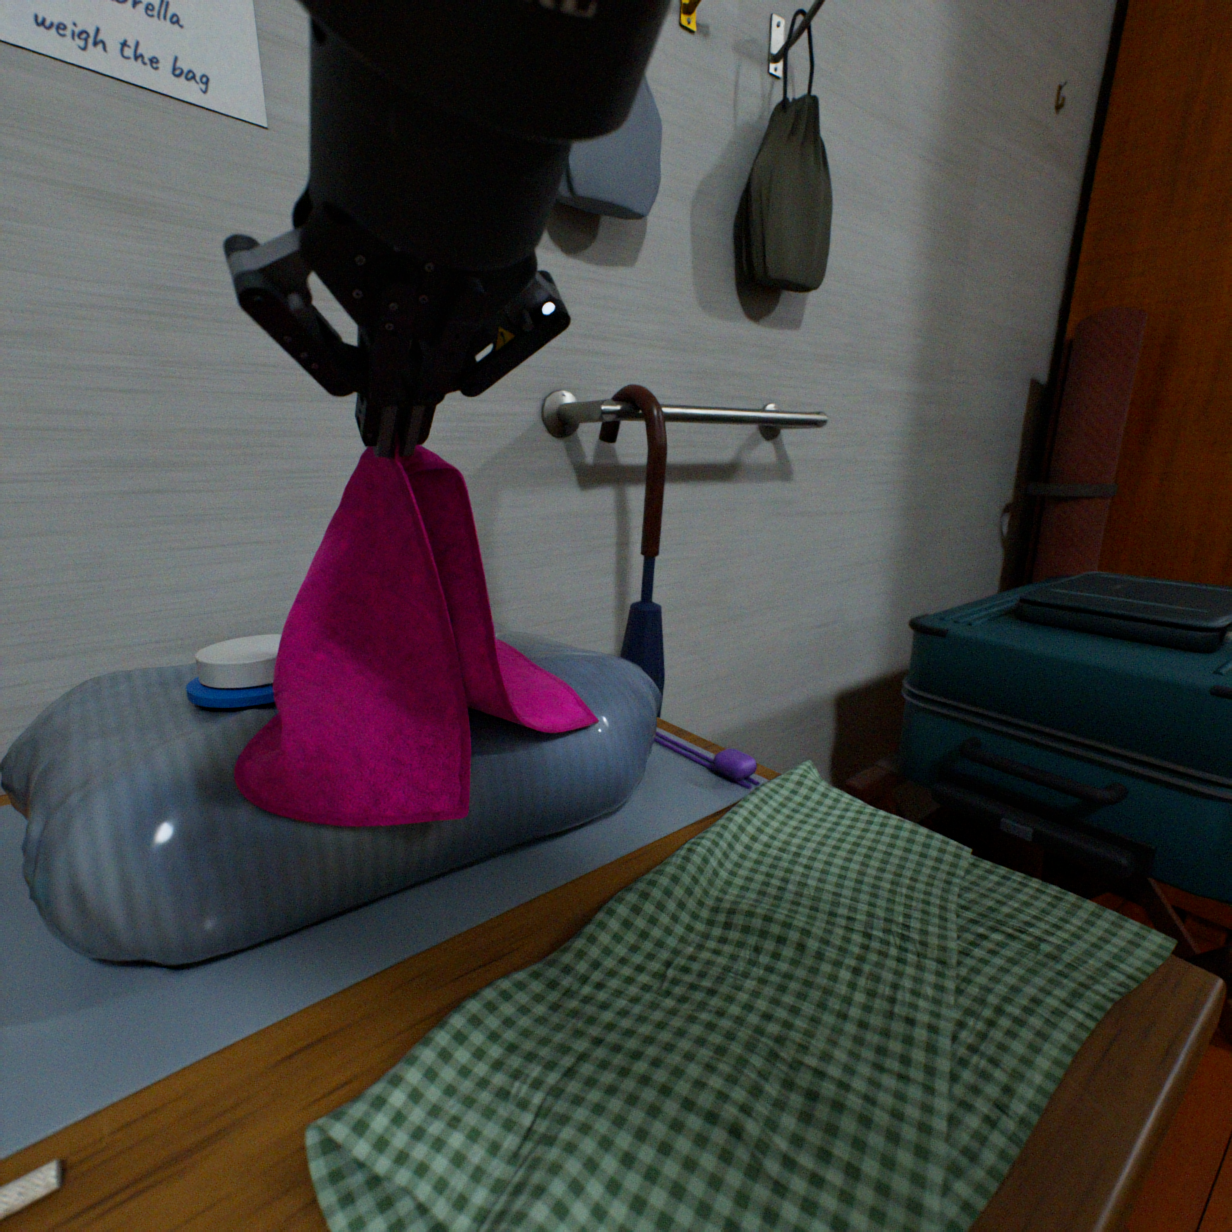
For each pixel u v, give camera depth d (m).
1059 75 1.173
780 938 0.308
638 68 0.174
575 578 0.744
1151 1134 0.230
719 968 0.293
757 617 0.959
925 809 1.466
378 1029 0.266
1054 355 1.404
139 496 0.484
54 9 0.413
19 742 0.371
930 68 0.950
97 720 0.351
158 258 0.464
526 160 0.187
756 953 0.302
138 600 0.496
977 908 0.334
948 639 0.833
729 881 0.352
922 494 1.181
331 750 0.290
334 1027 0.267
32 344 0.435
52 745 0.341
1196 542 1.241
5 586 0.450
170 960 0.276
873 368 1.013
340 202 0.198
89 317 0.448
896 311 1.021
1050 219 1.267
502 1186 0.207
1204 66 1.144
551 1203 0.196
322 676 0.317
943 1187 0.210
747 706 0.987
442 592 0.328
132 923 0.262
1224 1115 1.009
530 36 0.148
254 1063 0.252
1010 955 0.303
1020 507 1.456
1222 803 0.652
